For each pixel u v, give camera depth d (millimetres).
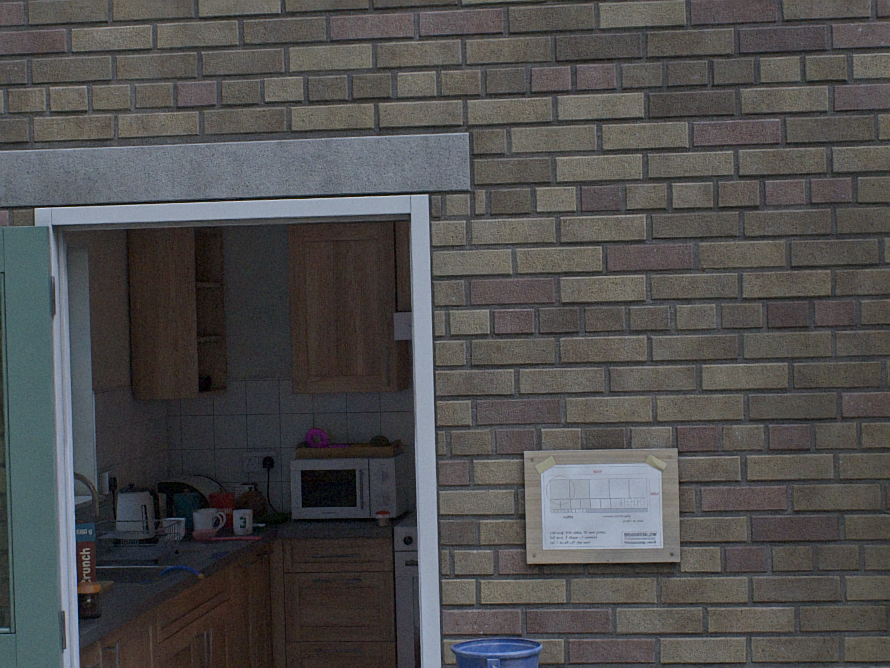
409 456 8660
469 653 4667
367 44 4956
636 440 4886
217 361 8729
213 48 5007
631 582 4893
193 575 6780
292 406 8721
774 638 4851
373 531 8062
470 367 4938
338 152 4964
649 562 4886
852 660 4828
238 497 8386
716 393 4863
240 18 4997
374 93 4952
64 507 5105
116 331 8087
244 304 8750
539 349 4912
